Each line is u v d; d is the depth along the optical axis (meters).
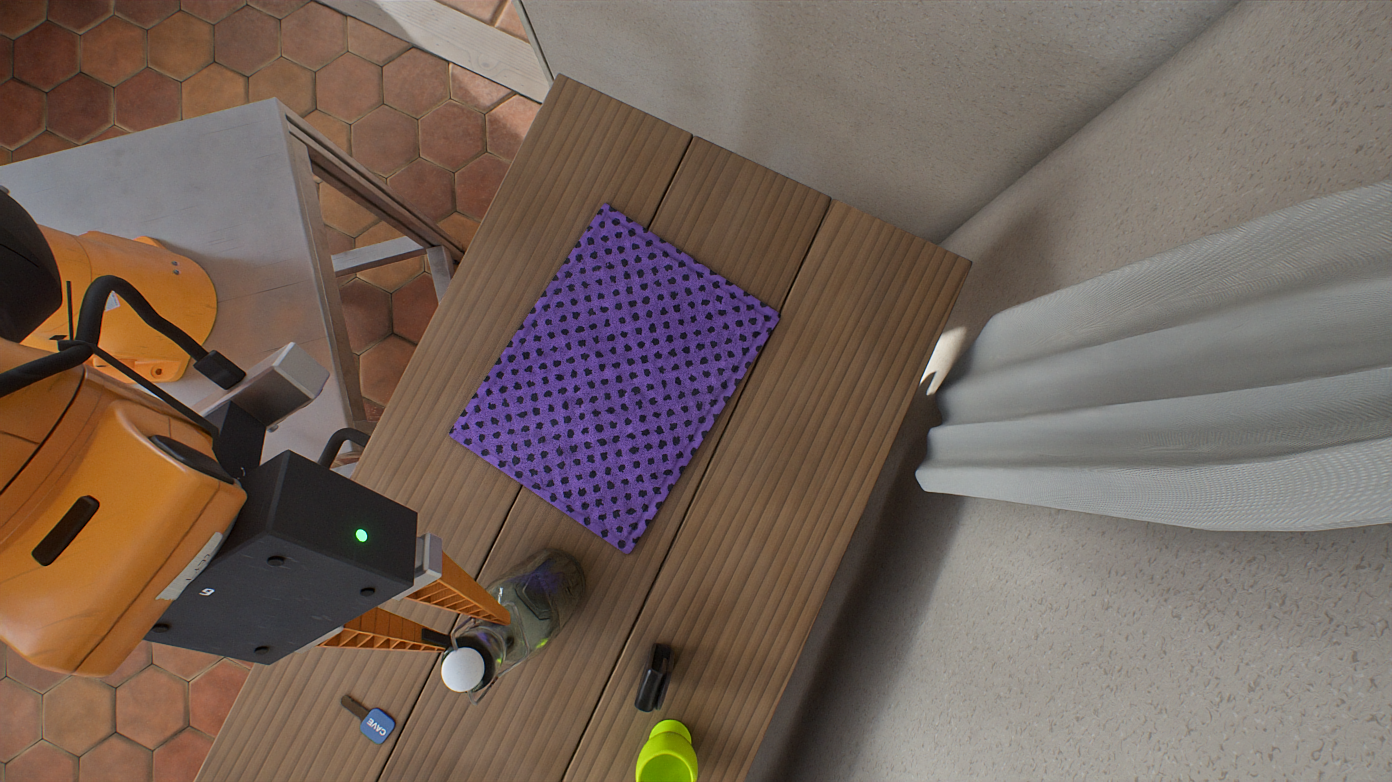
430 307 1.391
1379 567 0.242
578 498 0.560
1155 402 0.294
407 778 0.543
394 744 0.547
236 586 0.259
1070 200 0.688
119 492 0.192
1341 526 0.211
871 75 0.835
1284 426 0.238
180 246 0.763
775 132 1.090
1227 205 0.426
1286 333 0.250
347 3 1.446
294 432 0.744
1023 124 0.794
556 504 0.560
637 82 1.141
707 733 0.547
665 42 0.978
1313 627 0.255
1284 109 0.413
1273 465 0.223
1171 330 0.305
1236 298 0.293
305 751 0.545
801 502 0.564
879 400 0.572
